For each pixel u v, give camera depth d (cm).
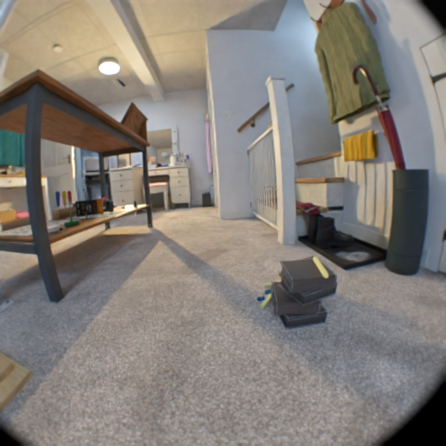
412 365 15.7
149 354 36.2
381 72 51.6
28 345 31.0
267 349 35.4
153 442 15.3
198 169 359.6
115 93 317.0
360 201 92.3
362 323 34.7
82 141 130.2
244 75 185.8
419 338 20.7
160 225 191.0
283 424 16.9
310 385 23.4
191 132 352.2
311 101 185.4
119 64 229.8
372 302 41.0
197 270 82.7
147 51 211.6
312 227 99.7
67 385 23.5
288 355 32.4
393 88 53.3
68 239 146.2
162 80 297.0
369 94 62.9
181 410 22.1
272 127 114.8
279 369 29.2
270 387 25.3
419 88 38.8
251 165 186.8
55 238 58.6
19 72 166.9
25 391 17.6
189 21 163.1
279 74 183.5
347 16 54.5
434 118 36.2
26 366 24.2
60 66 194.1
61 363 28.9
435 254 41.0
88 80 252.1
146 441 15.3
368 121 76.6
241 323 46.0
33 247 51.7
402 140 56.6
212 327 45.5
